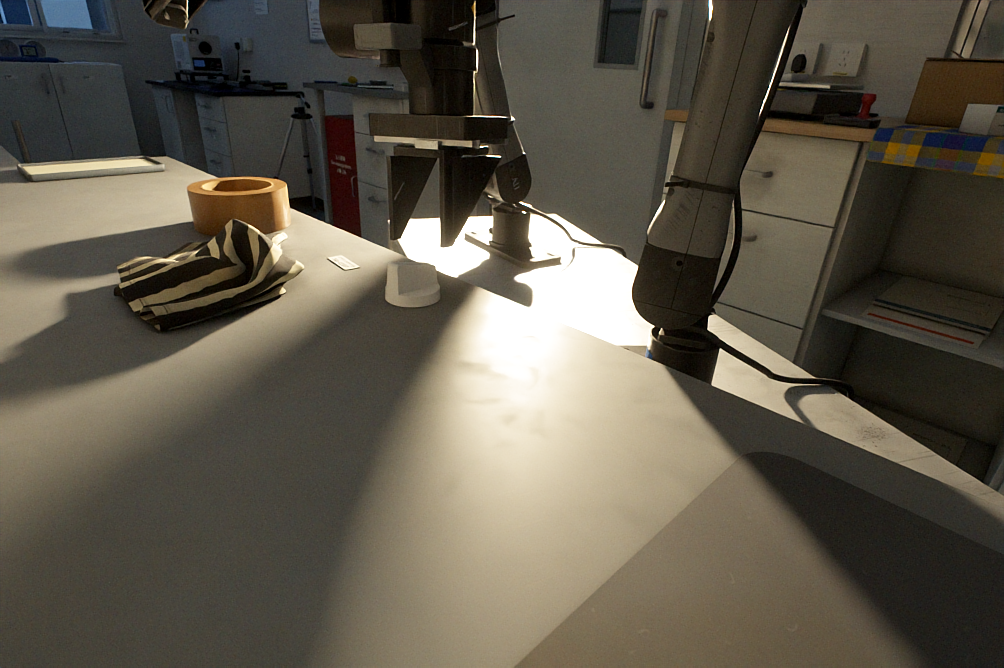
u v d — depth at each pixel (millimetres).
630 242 2367
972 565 251
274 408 345
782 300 1432
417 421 339
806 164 1307
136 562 238
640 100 2087
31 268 539
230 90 3676
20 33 4230
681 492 292
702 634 215
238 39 4310
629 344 635
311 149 4059
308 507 271
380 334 442
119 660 200
